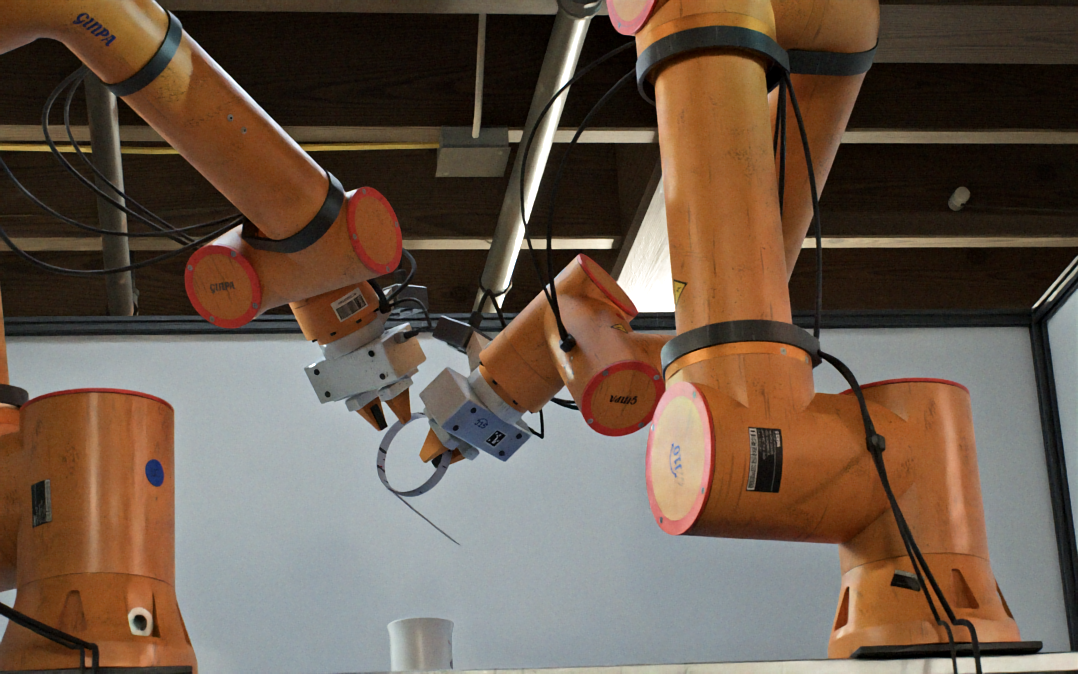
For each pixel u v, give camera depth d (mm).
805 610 3165
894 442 1863
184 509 3099
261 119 2062
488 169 3756
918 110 3838
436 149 4174
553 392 2308
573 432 3205
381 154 4156
